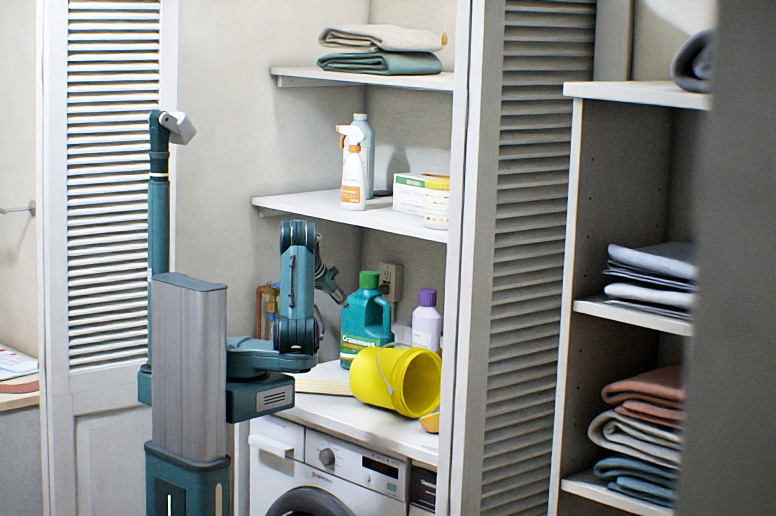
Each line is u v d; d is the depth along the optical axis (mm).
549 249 2458
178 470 3022
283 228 3146
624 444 2171
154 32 3420
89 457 3481
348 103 4134
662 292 2076
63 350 3379
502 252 2382
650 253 2199
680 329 2036
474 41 2265
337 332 4254
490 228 2336
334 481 3482
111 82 3366
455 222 2340
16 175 3965
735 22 322
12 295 4058
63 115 3273
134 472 3582
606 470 2216
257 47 3842
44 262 3343
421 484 3249
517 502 2526
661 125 2287
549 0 2346
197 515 2999
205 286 2950
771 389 326
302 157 4033
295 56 3950
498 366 2421
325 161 4103
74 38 3260
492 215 2334
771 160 319
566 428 2221
